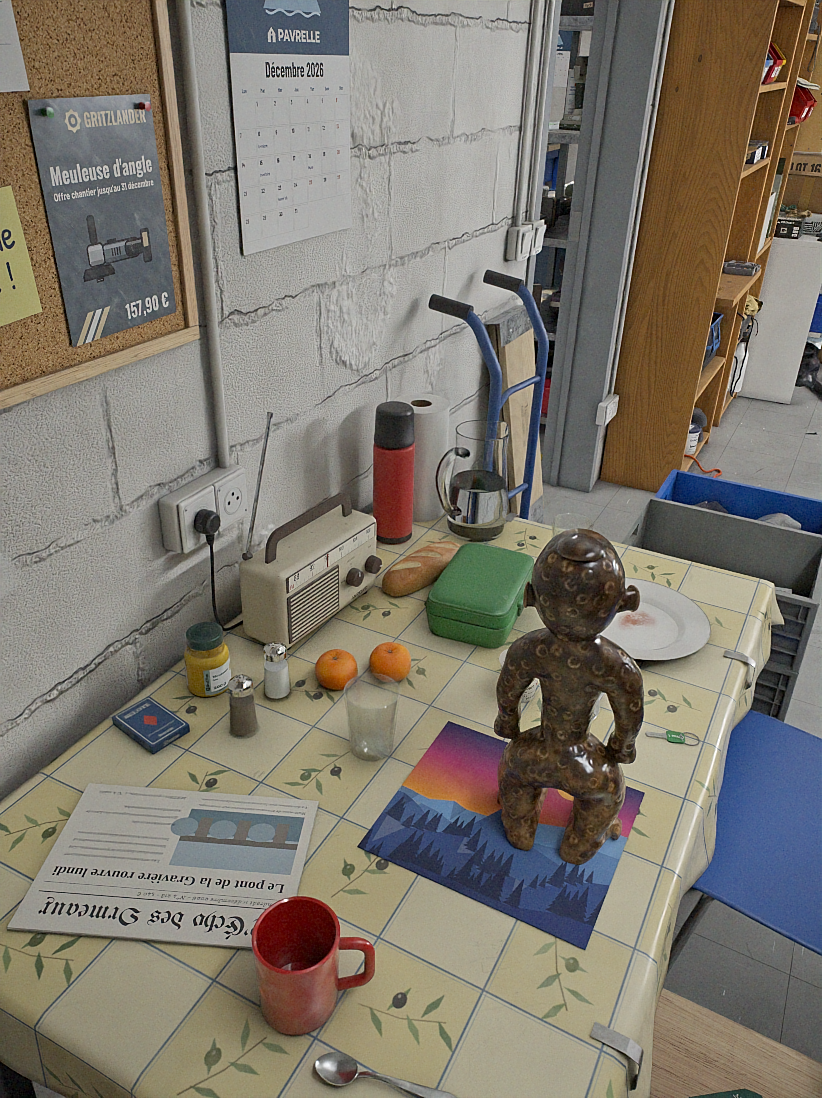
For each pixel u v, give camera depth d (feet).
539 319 6.569
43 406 3.381
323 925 2.809
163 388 3.943
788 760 5.175
